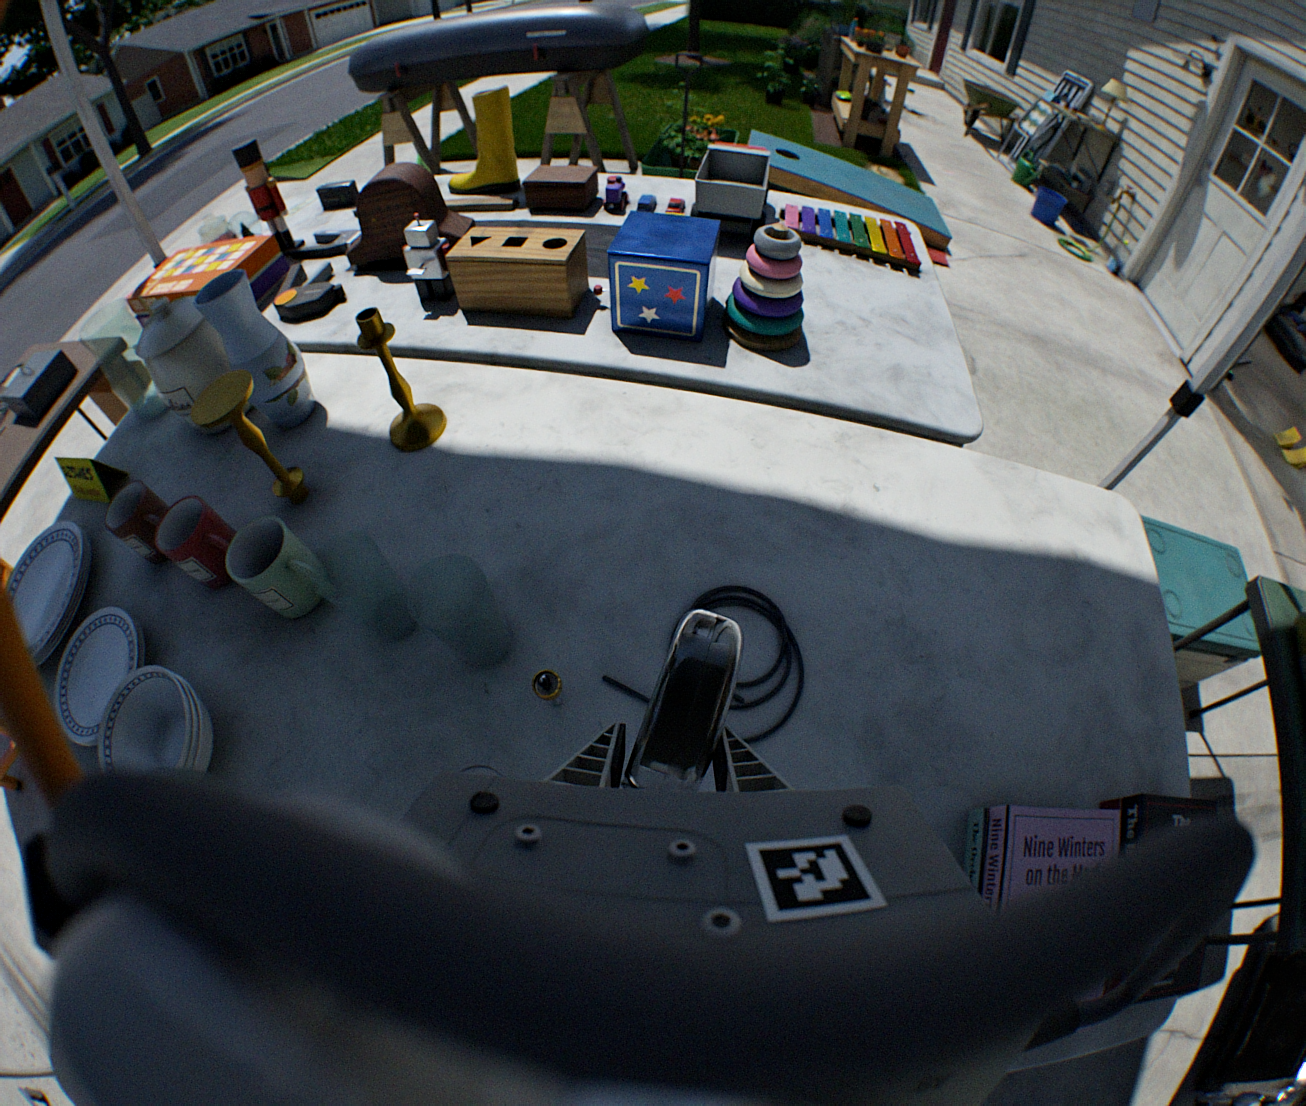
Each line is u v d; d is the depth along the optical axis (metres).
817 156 2.518
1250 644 0.808
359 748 0.452
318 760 0.443
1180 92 1.469
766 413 0.672
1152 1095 0.446
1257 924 0.632
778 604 0.531
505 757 0.453
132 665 0.454
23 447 0.760
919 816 0.089
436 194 0.838
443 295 0.817
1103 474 1.567
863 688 0.481
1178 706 0.435
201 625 0.515
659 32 6.975
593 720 0.472
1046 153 3.086
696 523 0.584
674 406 0.679
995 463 0.632
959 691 0.474
